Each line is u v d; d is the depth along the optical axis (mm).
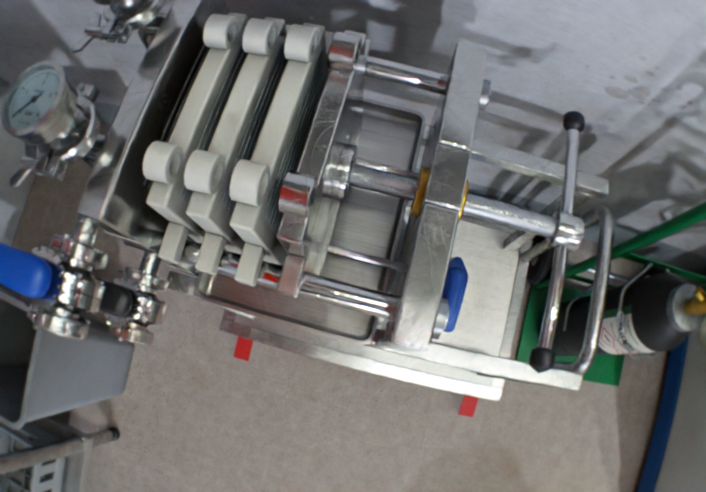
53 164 334
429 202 434
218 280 631
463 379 1030
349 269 635
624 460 1101
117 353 1062
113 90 1074
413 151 671
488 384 1027
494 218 485
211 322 1195
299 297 626
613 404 1141
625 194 913
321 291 445
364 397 1155
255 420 1139
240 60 453
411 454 1121
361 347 1047
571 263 1149
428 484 1102
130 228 405
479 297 1073
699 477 822
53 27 795
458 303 1033
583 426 1129
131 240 418
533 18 535
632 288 756
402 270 493
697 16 404
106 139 366
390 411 1147
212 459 1113
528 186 1038
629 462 1099
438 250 422
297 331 1055
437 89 503
